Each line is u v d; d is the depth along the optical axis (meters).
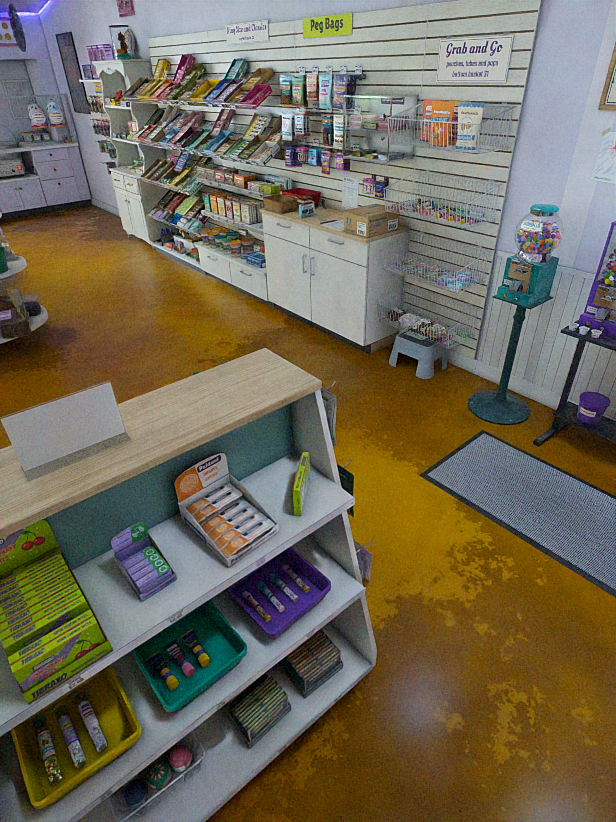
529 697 1.744
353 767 1.583
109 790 1.127
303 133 3.698
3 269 3.608
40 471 1.052
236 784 1.443
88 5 5.879
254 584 1.557
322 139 3.804
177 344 4.044
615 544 2.271
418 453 2.844
